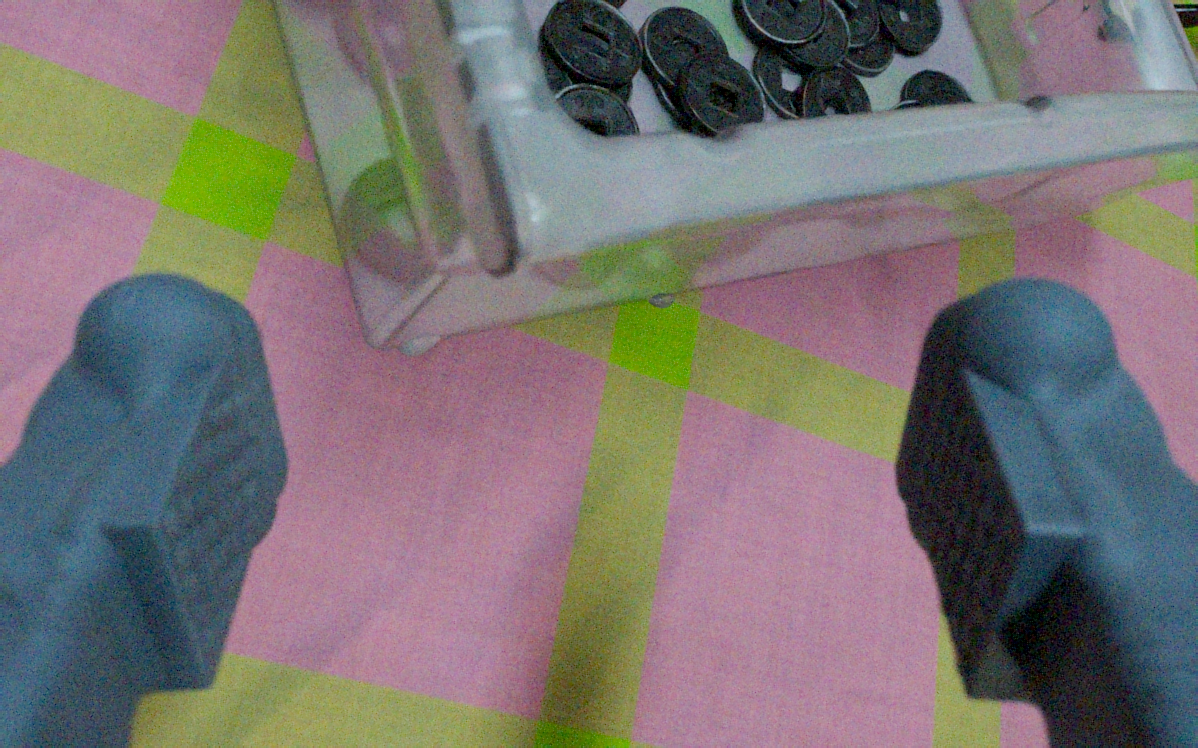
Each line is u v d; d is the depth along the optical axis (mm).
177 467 98
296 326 217
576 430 238
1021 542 91
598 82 255
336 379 218
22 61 209
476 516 222
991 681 102
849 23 306
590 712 221
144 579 96
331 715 199
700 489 248
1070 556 91
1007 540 94
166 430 103
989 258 315
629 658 228
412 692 206
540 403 236
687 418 252
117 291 110
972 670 103
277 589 201
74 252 203
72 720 83
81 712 85
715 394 258
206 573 104
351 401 218
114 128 213
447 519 219
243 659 195
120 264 206
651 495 242
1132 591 87
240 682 193
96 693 88
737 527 249
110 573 93
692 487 247
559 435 236
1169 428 328
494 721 211
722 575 244
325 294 222
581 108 250
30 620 84
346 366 219
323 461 212
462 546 219
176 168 216
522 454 231
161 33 223
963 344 112
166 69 221
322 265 224
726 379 260
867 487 270
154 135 216
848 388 276
